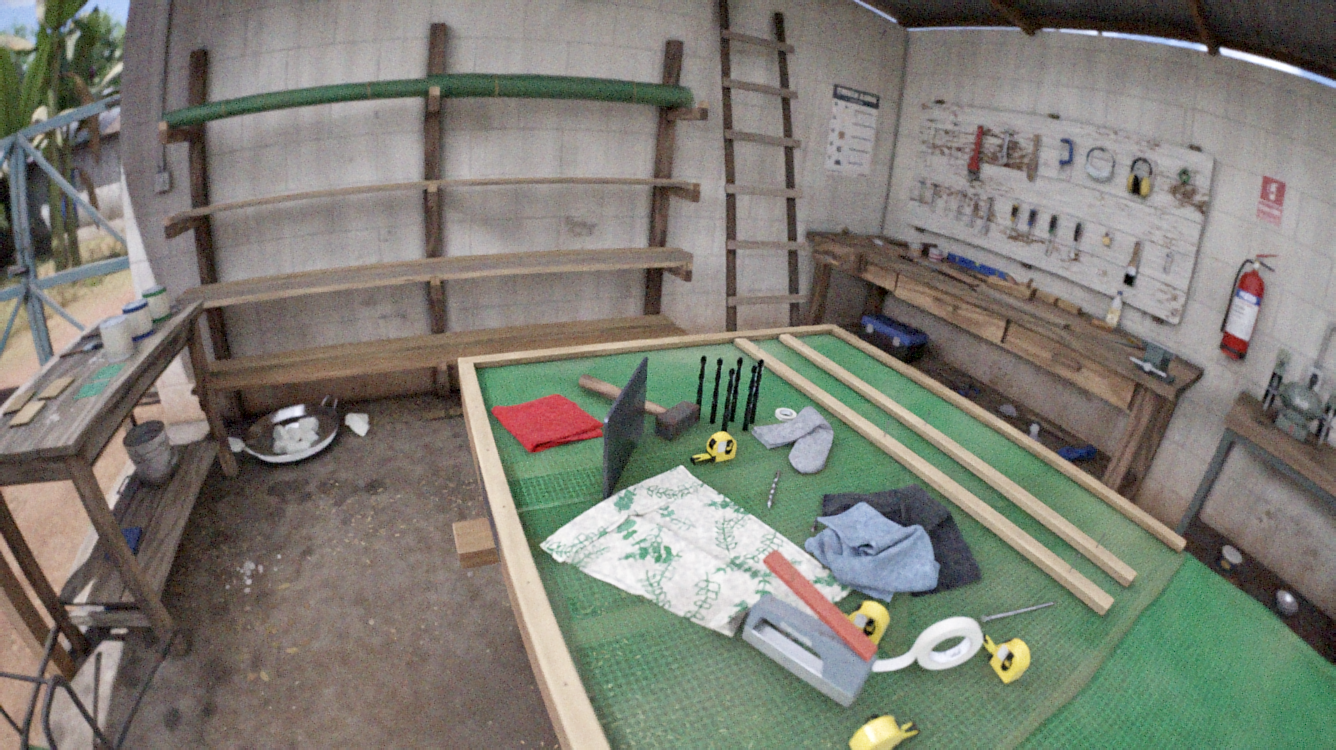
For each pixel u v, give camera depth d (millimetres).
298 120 1902
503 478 875
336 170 2094
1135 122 1897
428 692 1222
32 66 2231
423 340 2477
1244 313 1474
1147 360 1534
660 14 2434
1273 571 1384
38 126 1176
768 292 3492
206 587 1302
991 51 2563
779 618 588
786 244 2856
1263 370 1494
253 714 975
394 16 1897
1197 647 556
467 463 2237
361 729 1059
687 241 3087
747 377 1392
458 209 2454
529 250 2708
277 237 2075
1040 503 913
